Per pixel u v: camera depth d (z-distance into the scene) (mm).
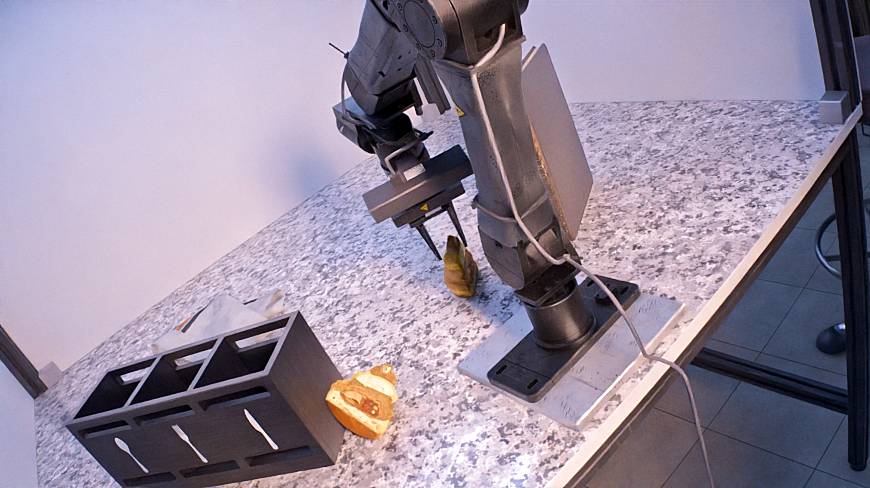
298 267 1184
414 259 1008
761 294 1817
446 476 585
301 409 633
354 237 1194
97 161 1241
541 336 646
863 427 1127
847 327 1034
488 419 629
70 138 1202
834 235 1879
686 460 1453
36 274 1199
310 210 1448
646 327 627
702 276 674
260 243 1400
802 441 1341
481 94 485
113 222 1280
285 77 1455
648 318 637
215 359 686
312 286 1084
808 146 798
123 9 1219
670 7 1004
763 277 1875
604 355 619
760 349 1640
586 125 1191
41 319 1216
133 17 1234
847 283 984
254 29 1392
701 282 666
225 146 1399
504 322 761
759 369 1321
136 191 1299
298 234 1342
